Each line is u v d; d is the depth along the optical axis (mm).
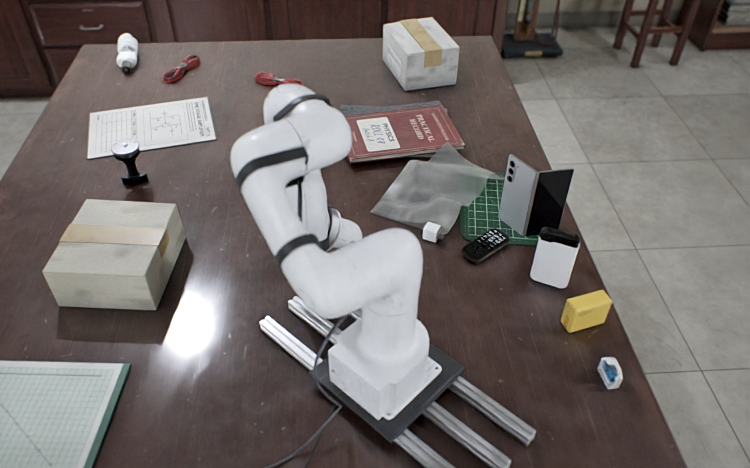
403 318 879
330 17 3180
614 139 3174
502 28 3289
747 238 2635
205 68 1813
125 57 1783
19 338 1091
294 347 1055
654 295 2395
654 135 3203
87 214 1195
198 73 1791
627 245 2599
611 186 2890
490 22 3251
